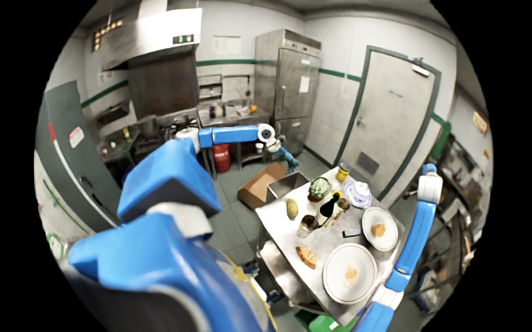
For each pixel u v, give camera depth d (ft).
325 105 6.449
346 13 2.908
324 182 2.002
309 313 1.698
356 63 4.050
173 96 4.731
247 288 0.599
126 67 2.615
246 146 7.449
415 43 1.296
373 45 2.936
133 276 0.196
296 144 7.322
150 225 0.380
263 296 2.030
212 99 5.832
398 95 3.026
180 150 0.685
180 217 0.538
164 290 0.204
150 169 0.552
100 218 1.775
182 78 4.501
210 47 4.293
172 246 0.343
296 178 3.563
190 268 0.307
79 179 1.114
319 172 7.148
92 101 2.178
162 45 2.065
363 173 5.503
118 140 3.623
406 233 3.614
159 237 0.351
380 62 3.084
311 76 5.151
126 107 3.521
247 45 4.976
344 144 6.103
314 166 7.546
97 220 1.701
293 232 1.761
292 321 1.956
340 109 5.739
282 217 1.959
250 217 4.890
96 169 1.937
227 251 3.765
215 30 3.861
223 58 4.900
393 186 4.115
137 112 4.070
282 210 2.060
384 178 4.502
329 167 7.442
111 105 3.039
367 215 1.874
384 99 3.641
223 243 3.970
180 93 4.838
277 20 4.578
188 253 0.370
